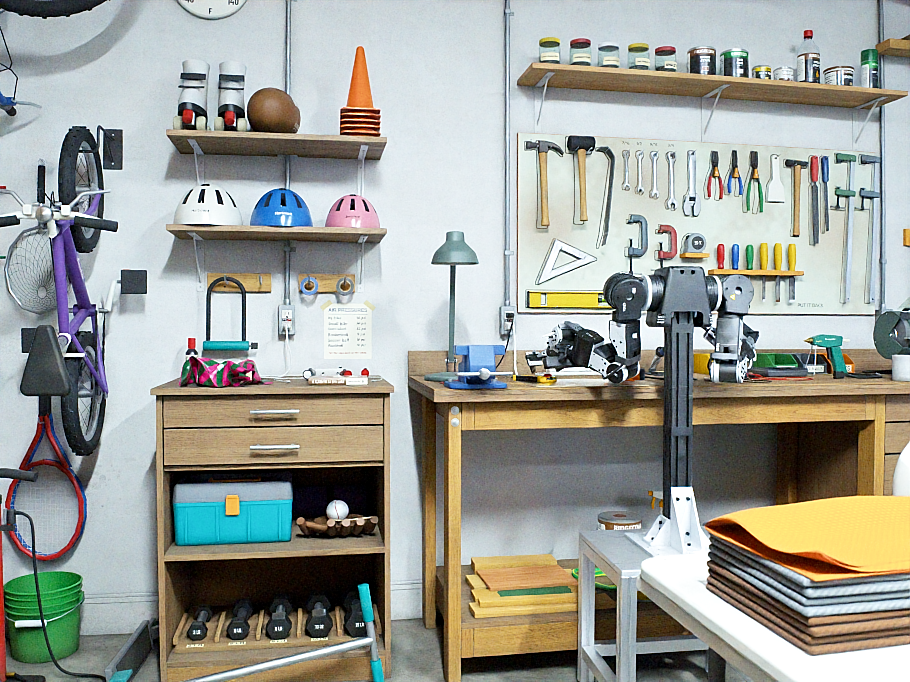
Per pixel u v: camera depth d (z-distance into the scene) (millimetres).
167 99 2831
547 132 3081
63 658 2592
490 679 2482
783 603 881
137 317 2826
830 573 847
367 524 2565
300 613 2700
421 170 2997
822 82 3289
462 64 3018
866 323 3343
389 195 2978
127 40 2803
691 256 3117
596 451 3137
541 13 3070
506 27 3023
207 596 2861
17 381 2756
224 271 2877
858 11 3316
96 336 2578
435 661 2617
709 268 3190
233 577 2876
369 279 2970
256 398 2402
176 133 2563
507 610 2473
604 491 3146
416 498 3014
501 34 3043
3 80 2731
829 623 836
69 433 2448
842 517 1004
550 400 2450
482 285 3046
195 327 2862
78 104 2777
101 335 2805
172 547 2449
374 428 2466
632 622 2032
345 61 2941
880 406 2657
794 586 856
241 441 2396
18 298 2722
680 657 2640
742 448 3249
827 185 3279
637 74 2912
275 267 2908
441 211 3013
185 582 2748
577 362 2360
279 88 2900
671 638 2446
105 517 2816
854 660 818
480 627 2423
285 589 2910
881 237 3331
